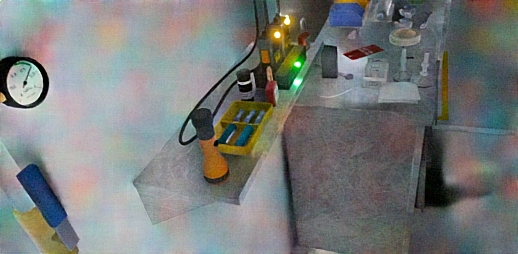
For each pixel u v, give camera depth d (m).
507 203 1.899
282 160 1.528
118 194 0.667
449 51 3.201
